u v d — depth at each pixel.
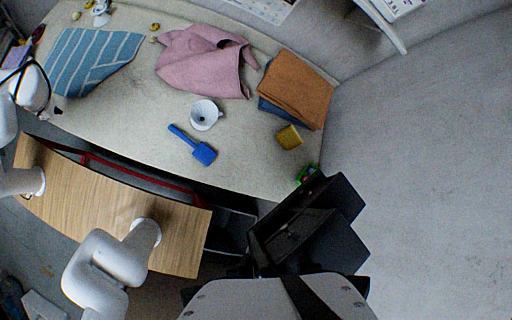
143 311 0.374
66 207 0.385
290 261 0.165
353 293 0.064
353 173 0.632
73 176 0.419
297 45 0.712
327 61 0.751
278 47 0.734
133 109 0.525
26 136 0.292
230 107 0.686
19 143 0.264
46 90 0.160
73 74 0.402
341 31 0.560
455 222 0.237
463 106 0.270
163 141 0.565
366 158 0.595
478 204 0.188
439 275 0.214
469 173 0.234
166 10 0.580
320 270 0.114
